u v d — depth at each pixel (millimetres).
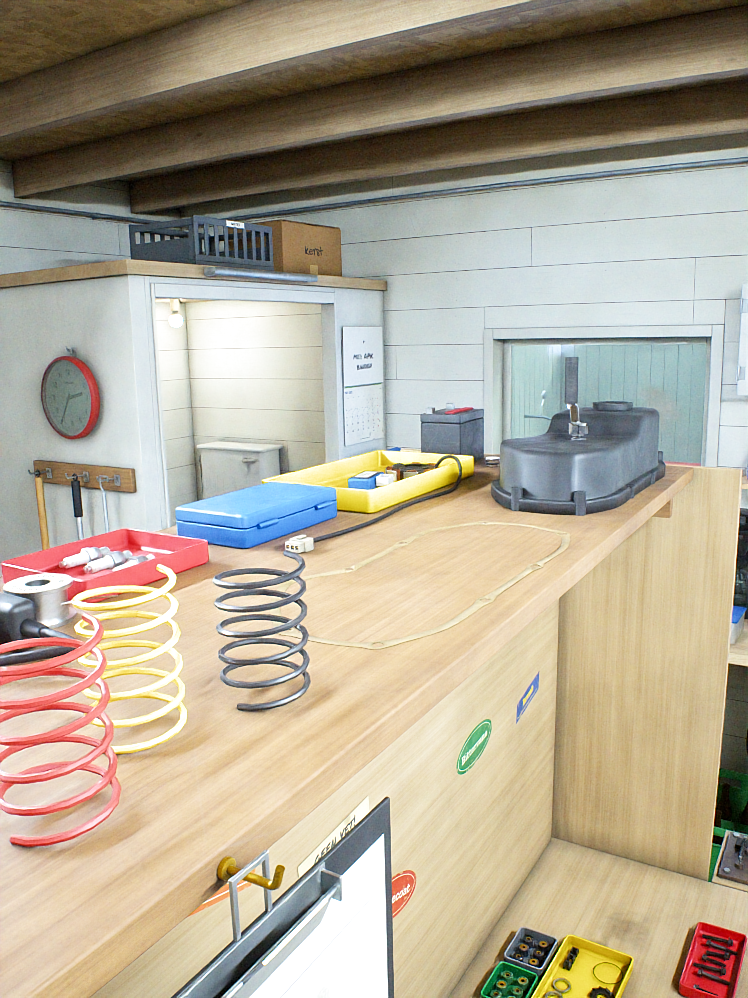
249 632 451
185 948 634
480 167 3071
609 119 2494
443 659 530
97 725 412
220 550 819
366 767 863
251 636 450
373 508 968
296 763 404
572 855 1439
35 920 292
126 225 3617
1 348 2577
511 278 3090
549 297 3026
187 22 1788
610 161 2819
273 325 3720
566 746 1451
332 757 409
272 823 366
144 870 321
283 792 377
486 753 1162
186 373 4027
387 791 909
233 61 1743
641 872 1383
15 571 695
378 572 730
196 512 844
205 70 1786
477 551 792
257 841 357
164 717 456
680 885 1344
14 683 504
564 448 978
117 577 675
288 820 377
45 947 278
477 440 1350
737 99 2296
